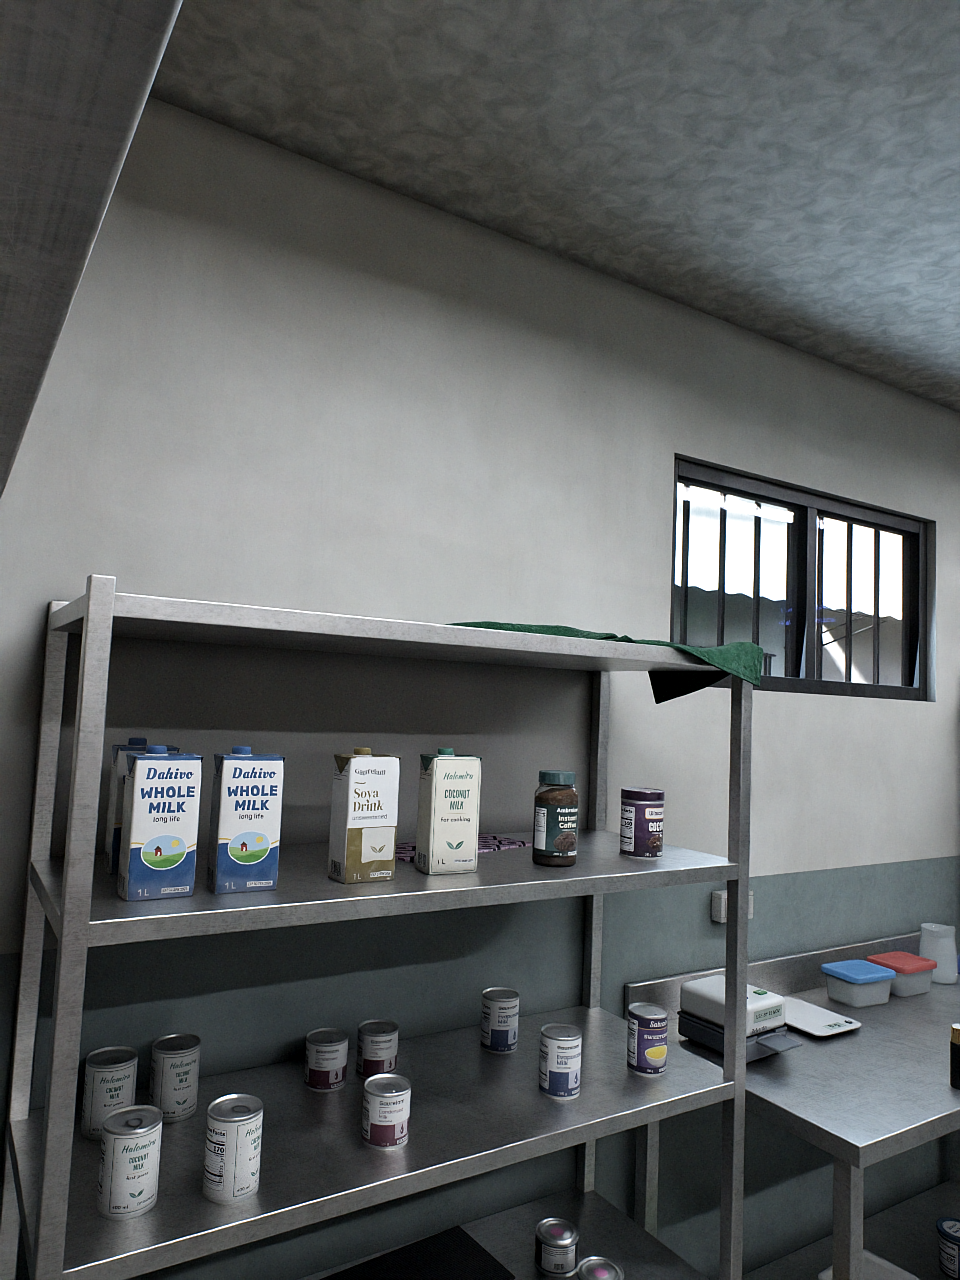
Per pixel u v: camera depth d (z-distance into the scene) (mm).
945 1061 1924
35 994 1370
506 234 1963
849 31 1340
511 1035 1694
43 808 1387
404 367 1812
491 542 1909
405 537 1795
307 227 1708
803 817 2433
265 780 1246
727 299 2225
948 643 2864
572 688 2013
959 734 2876
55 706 1403
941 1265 2220
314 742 1670
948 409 2926
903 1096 1735
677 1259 1708
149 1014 1489
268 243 1664
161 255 1555
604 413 2102
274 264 1669
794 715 2431
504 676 1912
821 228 1884
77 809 1032
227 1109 1193
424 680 1805
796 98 1491
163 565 1534
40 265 179
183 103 1572
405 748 1774
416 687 1794
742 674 1630
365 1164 1265
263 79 1501
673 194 1783
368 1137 1316
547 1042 1519
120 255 1518
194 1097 1391
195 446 1573
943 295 2155
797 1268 2213
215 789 1244
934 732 2798
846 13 1307
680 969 2157
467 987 1828
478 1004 1840
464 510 1875
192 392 1574
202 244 1596
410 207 1836
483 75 1469
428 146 1663
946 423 2916
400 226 1821
